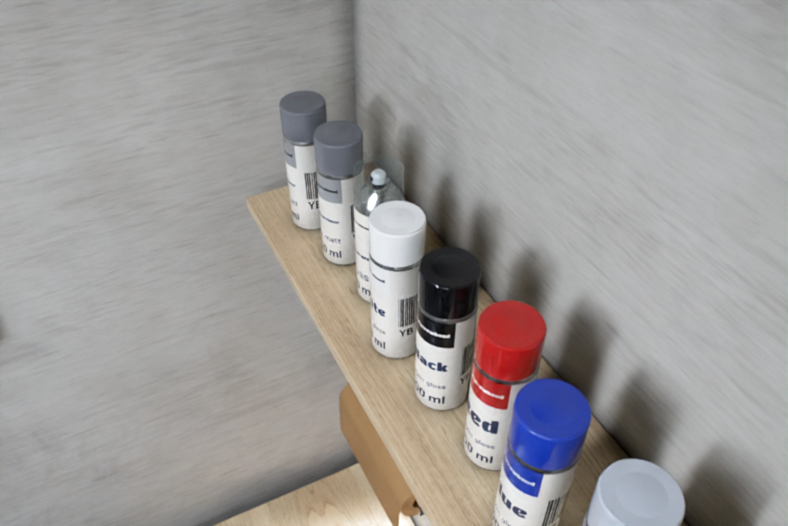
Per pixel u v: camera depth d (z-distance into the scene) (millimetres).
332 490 1856
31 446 1419
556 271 838
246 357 1539
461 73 895
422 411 865
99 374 1383
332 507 1821
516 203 872
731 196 570
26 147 1050
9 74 978
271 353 1567
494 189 910
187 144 1164
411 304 861
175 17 1031
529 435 600
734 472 667
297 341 1581
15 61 972
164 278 1310
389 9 1024
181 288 1343
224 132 1181
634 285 715
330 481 1875
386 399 879
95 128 1079
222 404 1599
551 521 686
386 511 1483
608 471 566
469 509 770
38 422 1389
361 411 1505
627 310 738
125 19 1002
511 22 766
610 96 662
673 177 621
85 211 1156
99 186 1140
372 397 881
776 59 497
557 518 692
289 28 1119
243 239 1337
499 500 704
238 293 1415
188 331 1417
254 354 1544
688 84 574
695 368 671
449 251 763
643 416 770
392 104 1118
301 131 996
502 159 870
